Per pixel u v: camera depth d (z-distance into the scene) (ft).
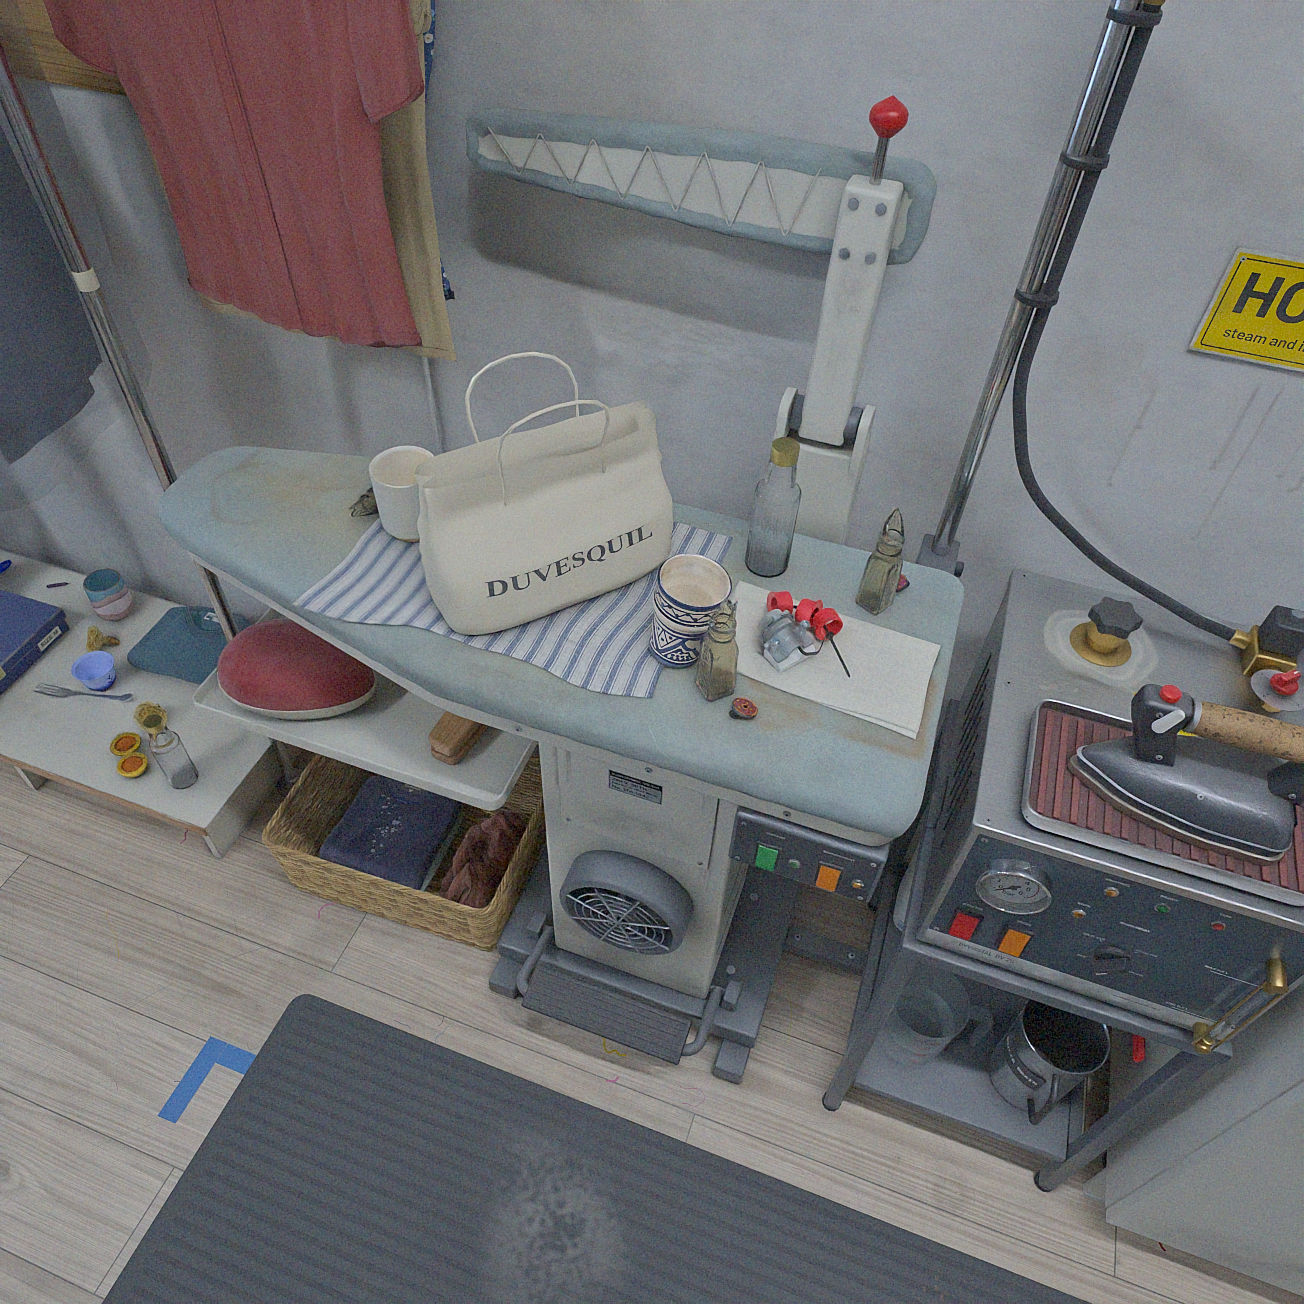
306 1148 5.183
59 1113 5.274
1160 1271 4.944
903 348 4.018
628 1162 5.188
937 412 4.166
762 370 4.314
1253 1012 3.477
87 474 6.645
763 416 4.478
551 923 5.754
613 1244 4.931
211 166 3.733
